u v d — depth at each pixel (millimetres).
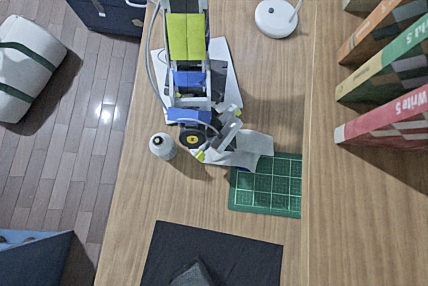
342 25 328
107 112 1519
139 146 736
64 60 1577
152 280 666
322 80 312
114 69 1574
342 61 311
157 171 723
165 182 717
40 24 1618
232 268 675
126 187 712
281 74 792
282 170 728
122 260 675
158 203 705
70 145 1475
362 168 292
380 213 282
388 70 232
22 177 1435
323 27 327
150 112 758
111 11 1413
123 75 1568
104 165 1455
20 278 1062
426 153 297
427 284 270
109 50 1598
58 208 1405
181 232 690
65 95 1533
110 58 1588
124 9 1382
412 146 273
